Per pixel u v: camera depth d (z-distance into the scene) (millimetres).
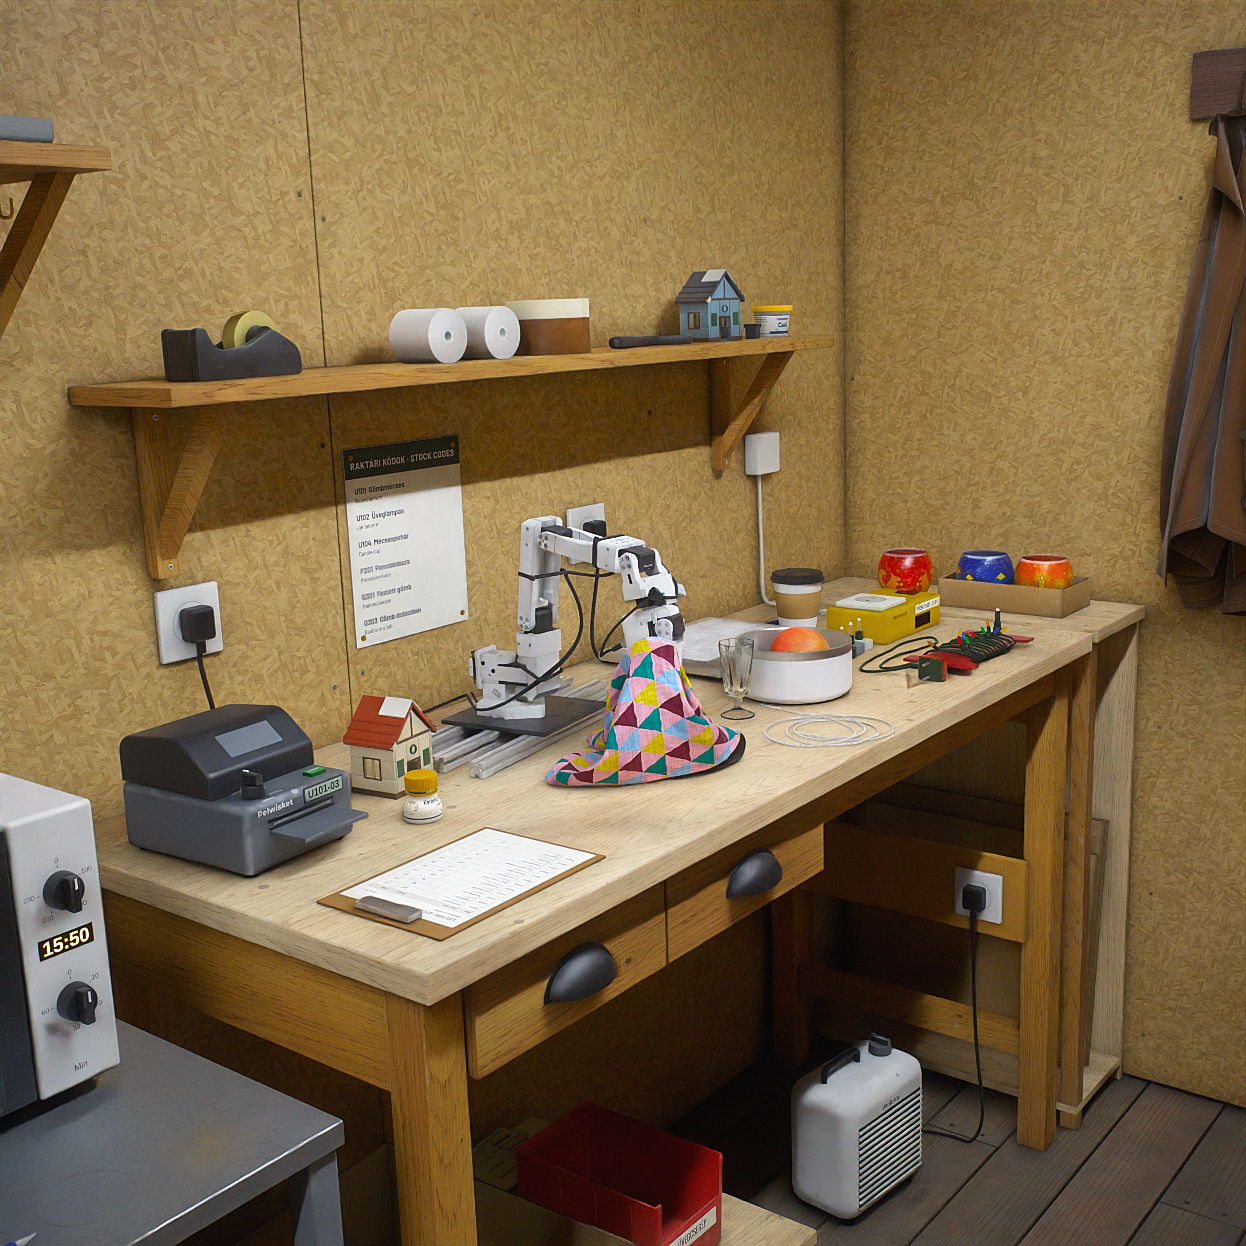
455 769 1824
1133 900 2728
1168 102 2433
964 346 2727
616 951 1512
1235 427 2308
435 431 2041
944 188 2694
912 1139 2457
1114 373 2569
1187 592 2500
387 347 1957
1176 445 2413
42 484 1592
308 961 1366
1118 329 2551
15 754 1600
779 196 2646
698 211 2462
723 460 2555
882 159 2757
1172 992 2715
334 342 1886
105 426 1644
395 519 1996
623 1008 2527
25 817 1211
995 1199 2444
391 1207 1969
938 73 2661
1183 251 2462
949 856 2556
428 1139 1339
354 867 1516
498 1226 1855
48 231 1403
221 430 1605
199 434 1608
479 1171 2120
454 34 1993
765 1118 2707
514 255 2128
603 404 2319
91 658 1660
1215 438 2355
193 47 1682
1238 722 2551
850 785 1897
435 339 1848
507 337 1949
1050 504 2683
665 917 1581
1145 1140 2597
